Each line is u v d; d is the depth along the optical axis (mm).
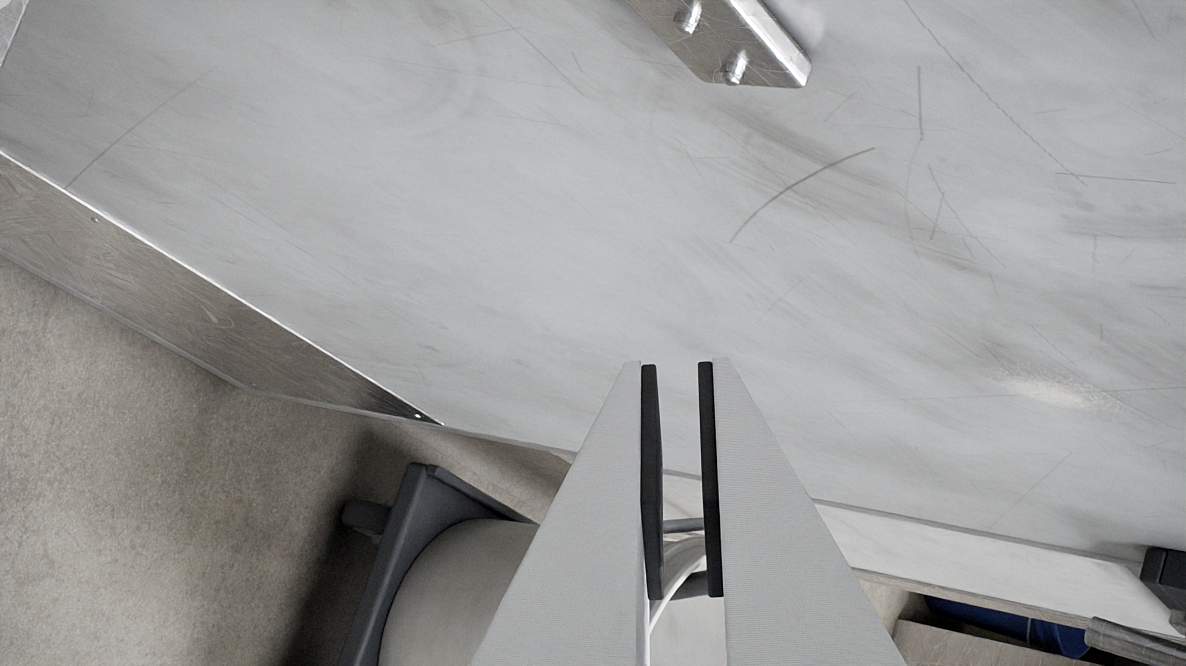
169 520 2150
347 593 2401
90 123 1391
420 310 1602
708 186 1121
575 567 233
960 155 970
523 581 231
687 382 1552
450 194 1285
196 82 1232
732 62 905
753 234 1174
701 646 2331
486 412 1901
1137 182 936
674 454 1816
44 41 1250
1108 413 1289
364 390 1973
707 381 272
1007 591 2435
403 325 1670
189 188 1471
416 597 2199
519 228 1308
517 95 1080
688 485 2433
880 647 215
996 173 977
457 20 1007
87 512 2057
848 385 1417
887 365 1341
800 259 1190
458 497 2289
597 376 1626
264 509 2267
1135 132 887
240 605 2255
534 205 1252
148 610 2143
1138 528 1544
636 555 234
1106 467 1410
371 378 1919
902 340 1278
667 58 969
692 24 871
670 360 1506
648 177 1137
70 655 2064
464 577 2185
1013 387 1300
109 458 2071
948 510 1686
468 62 1056
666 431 1737
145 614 2140
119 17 1164
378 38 1065
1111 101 865
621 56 984
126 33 1187
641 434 263
